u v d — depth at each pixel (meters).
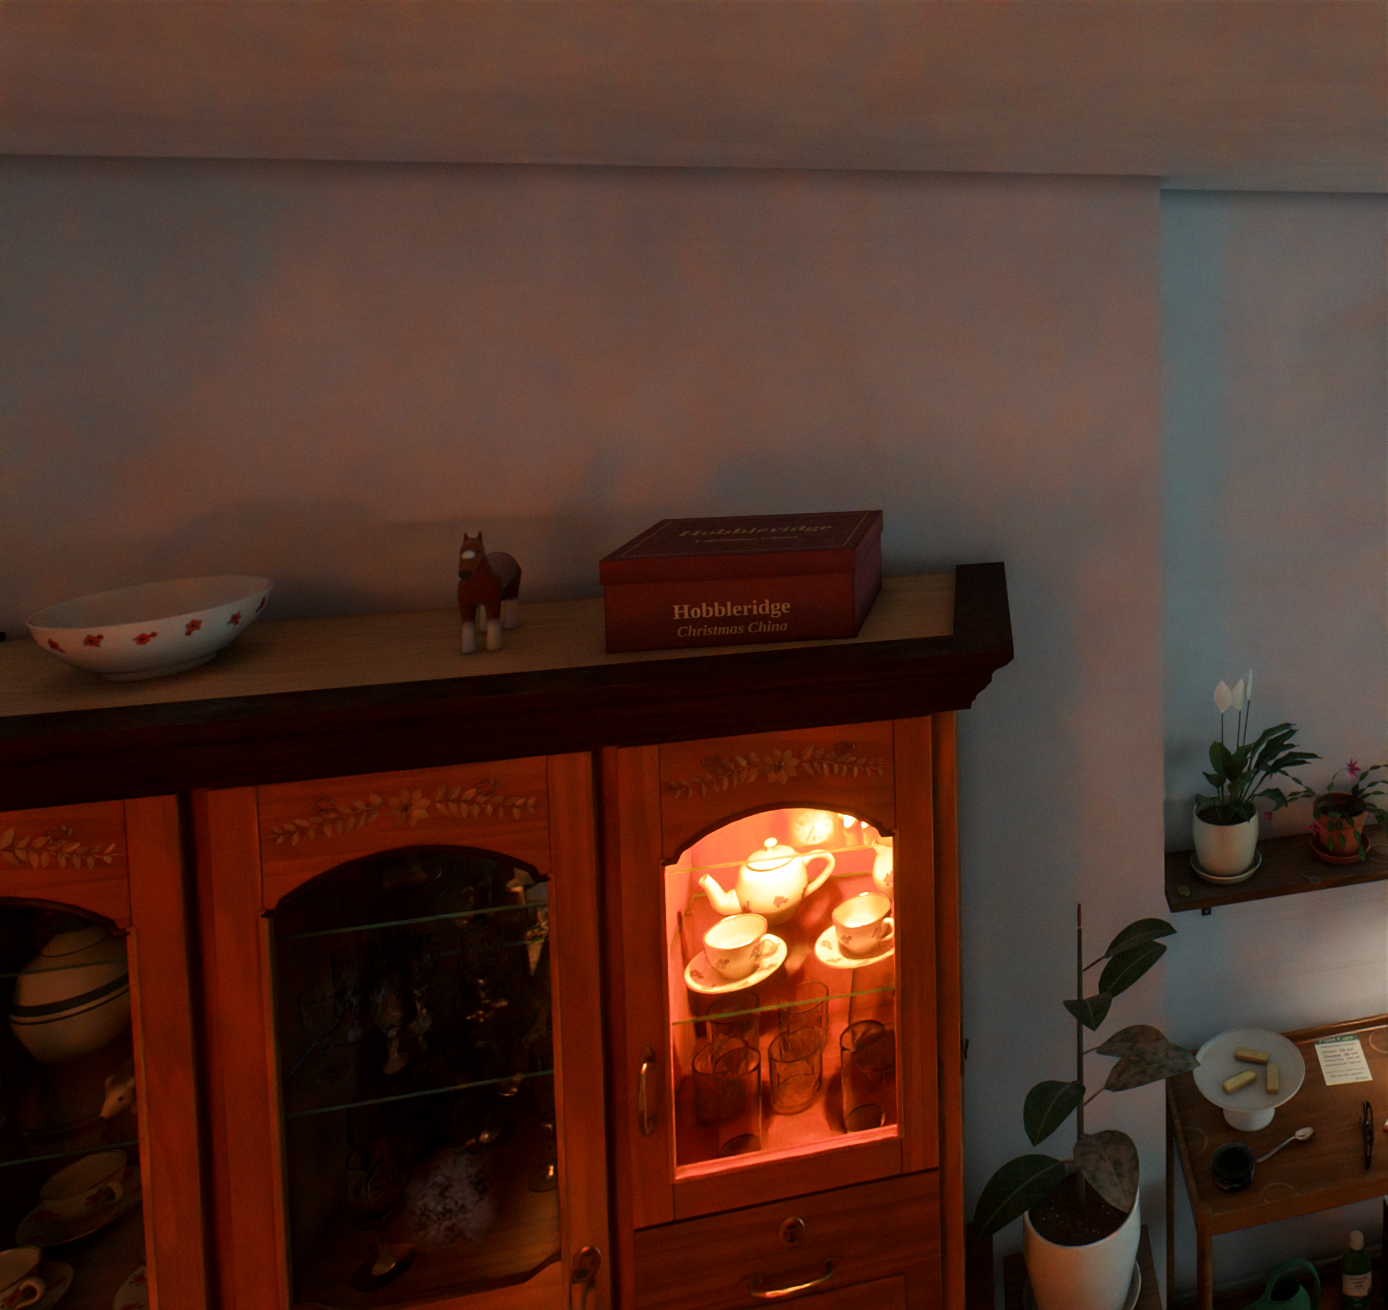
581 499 1.806
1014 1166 1.859
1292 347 2.481
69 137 1.377
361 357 1.717
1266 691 2.511
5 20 0.725
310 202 1.688
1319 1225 2.621
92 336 1.629
